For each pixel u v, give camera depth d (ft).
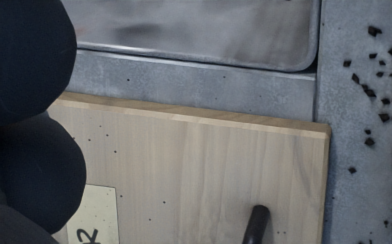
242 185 1.615
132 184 1.667
